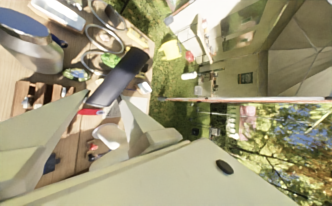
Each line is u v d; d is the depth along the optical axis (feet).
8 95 0.825
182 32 7.637
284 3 5.227
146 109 2.226
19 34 0.417
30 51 0.536
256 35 7.706
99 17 1.371
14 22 0.394
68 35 1.116
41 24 0.450
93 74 1.335
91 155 1.250
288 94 6.303
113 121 1.592
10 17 0.387
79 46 1.201
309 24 5.286
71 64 1.146
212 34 7.750
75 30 1.083
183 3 8.903
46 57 0.604
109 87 0.282
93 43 1.322
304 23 5.437
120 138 1.024
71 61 1.145
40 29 0.448
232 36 7.890
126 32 1.732
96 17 1.340
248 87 10.392
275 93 8.320
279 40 7.656
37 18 0.934
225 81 11.893
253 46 9.168
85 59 1.255
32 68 0.819
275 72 8.402
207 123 22.015
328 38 5.156
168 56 6.144
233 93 11.233
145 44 2.004
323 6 4.410
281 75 7.792
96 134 1.363
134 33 1.764
